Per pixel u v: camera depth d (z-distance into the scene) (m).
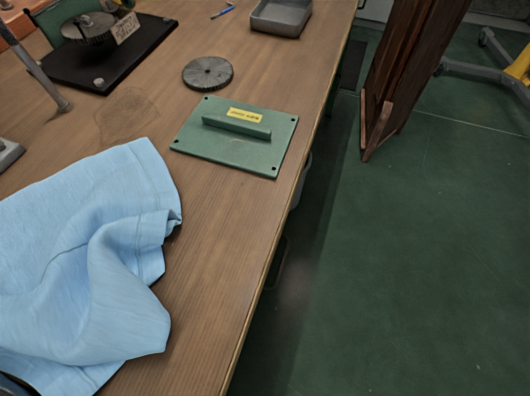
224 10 0.521
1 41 0.436
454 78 1.791
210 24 0.501
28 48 0.449
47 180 0.303
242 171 0.321
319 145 1.449
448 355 0.936
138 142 0.334
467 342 0.959
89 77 0.395
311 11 0.521
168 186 0.301
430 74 1.184
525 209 1.258
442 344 0.954
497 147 1.465
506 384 0.893
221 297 0.245
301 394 0.872
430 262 1.115
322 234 1.176
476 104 1.654
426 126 1.543
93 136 0.347
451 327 0.984
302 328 0.977
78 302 0.221
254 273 0.257
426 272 1.092
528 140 1.497
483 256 1.132
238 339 0.227
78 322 0.213
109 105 0.378
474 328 0.983
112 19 0.413
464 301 1.034
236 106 0.372
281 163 0.322
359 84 1.736
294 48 0.462
